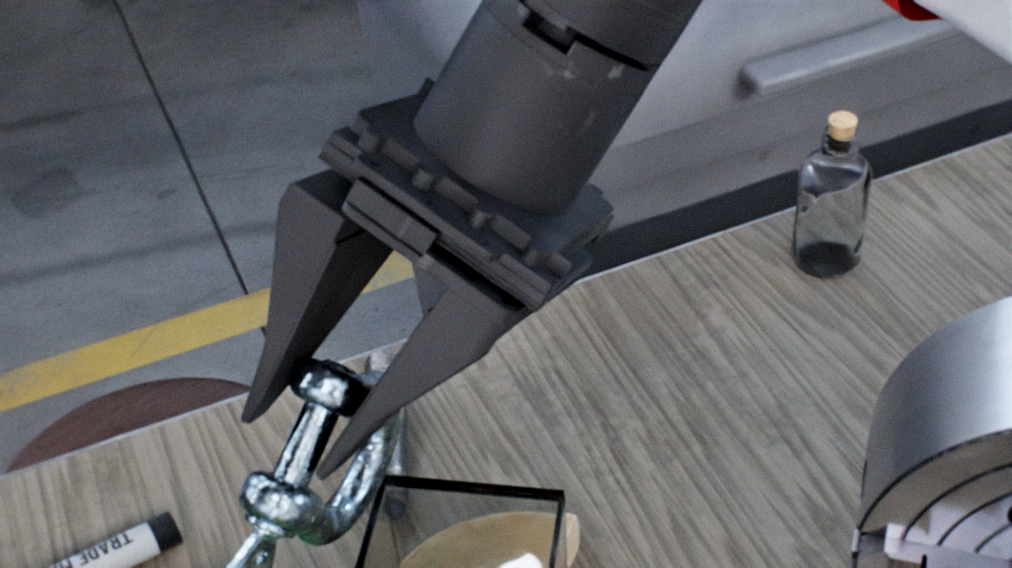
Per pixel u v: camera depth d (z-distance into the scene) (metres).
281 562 0.661
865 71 0.929
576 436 0.712
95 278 2.054
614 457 0.700
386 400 0.410
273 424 0.729
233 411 0.737
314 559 0.662
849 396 0.722
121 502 0.694
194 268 2.059
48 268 2.077
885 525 0.513
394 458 0.680
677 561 0.650
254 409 0.427
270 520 0.417
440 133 0.411
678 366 0.745
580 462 0.698
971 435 0.473
